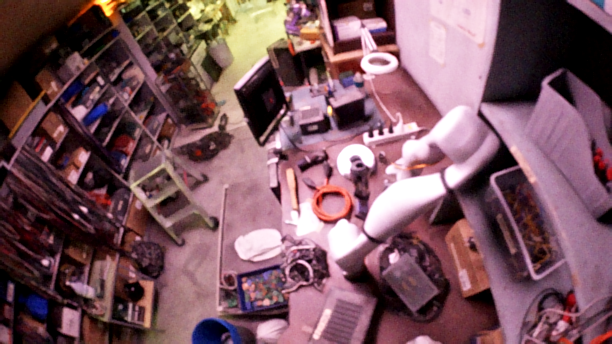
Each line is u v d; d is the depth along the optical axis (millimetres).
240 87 915
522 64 319
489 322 580
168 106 3192
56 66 1381
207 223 2241
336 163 1185
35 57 1001
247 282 1586
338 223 977
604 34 130
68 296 1115
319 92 1544
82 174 1758
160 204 2562
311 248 902
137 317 1471
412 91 1373
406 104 1316
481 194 582
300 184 1162
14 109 821
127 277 1759
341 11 1567
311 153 1188
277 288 1532
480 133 318
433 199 408
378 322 721
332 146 1256
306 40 2346
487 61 333
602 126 194
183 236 2213
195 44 3612
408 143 660
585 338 97
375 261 849
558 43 258
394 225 475
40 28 820
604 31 125
